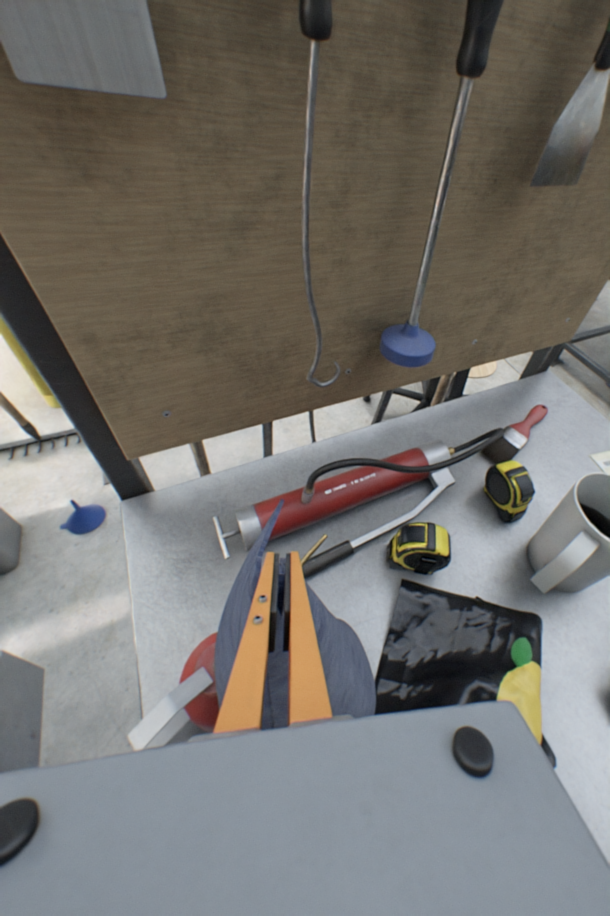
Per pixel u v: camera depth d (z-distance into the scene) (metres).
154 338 0.393
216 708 0.344
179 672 0.437
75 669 1.098
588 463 0.745
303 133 0.331
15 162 0.267
